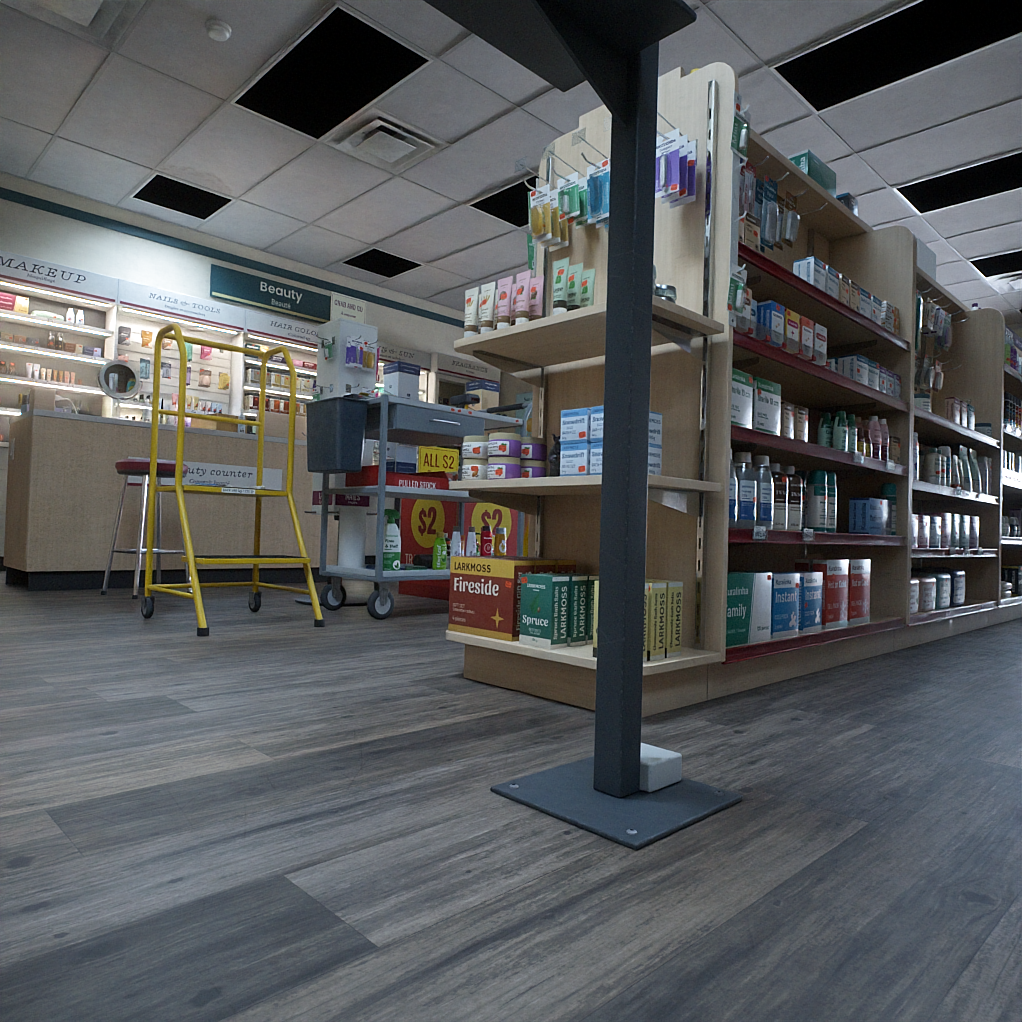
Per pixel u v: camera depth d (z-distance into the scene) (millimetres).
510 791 1046
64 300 5503
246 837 886
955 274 6757
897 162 4795
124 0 3487
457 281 7361
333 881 783
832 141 4565
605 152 1952
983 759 1299
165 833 890
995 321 3428
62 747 1210
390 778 1109
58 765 1122
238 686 1698
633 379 1045
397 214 5823
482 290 1859
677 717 1533
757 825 970
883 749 1343
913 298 2542
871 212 5536
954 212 5493
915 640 2711
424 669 1969
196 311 5974
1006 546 4267
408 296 7817
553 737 1356
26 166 5212
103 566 3925
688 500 1650
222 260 6415
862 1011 593
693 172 1711
